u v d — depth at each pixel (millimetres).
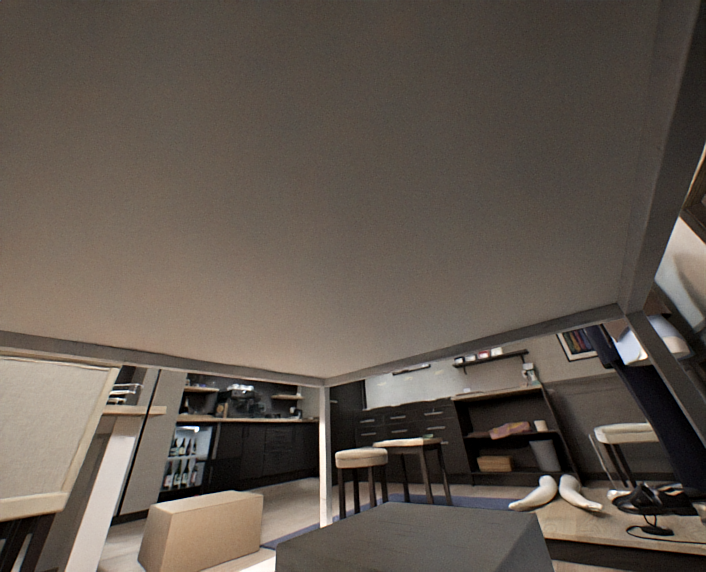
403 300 580
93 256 386
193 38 190
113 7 174
